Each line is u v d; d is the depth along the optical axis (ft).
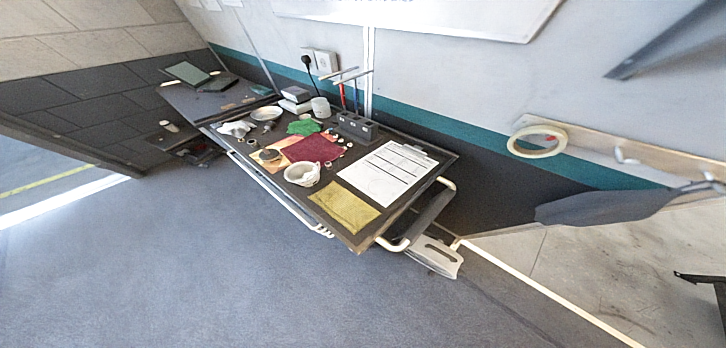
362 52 1.855
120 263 3.724
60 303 3.266
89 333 2.975
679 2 0.725
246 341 2.877
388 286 3.365
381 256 3.735
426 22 1.270
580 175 1.442
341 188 1.662
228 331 2.964
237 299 3.264
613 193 1.245
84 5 3.226
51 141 3.834
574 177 1.483
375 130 2.012
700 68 0.801
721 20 0.555
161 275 3.557
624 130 1.096
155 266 3.673
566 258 3.650
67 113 3.892
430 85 1.662
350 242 1.359
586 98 1.094
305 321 3.035
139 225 4.314
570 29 0.940
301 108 2.594
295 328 2.976
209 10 3.213
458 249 3.807
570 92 1.118
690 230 4.008
